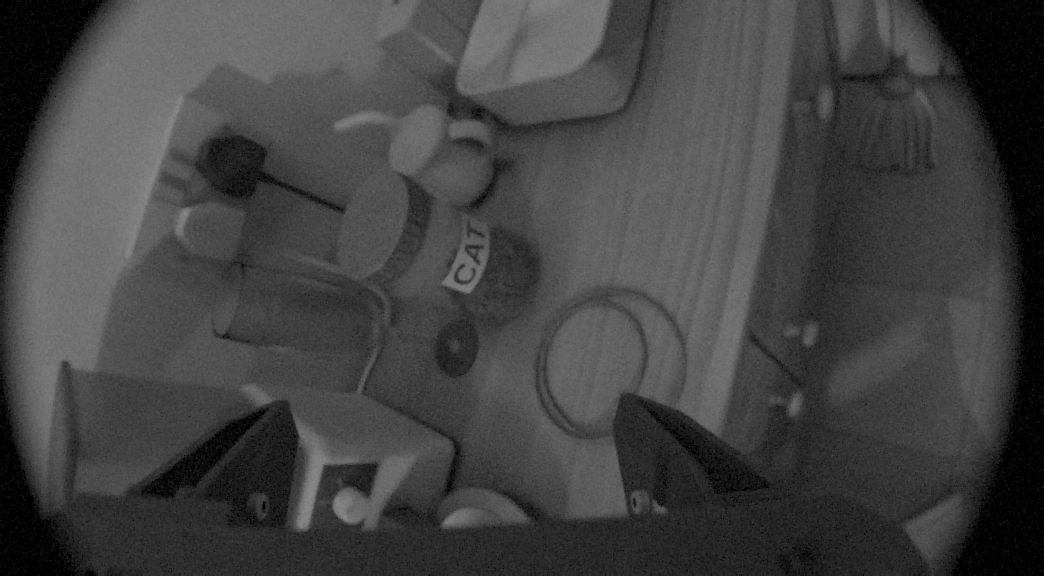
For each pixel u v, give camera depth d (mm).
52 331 311
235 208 384
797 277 529
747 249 294
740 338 286
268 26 402
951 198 761
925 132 749
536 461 361
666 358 314
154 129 348
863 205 868
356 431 346
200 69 366
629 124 373
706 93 335
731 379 285
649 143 357
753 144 305
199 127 349
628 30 344
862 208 868
